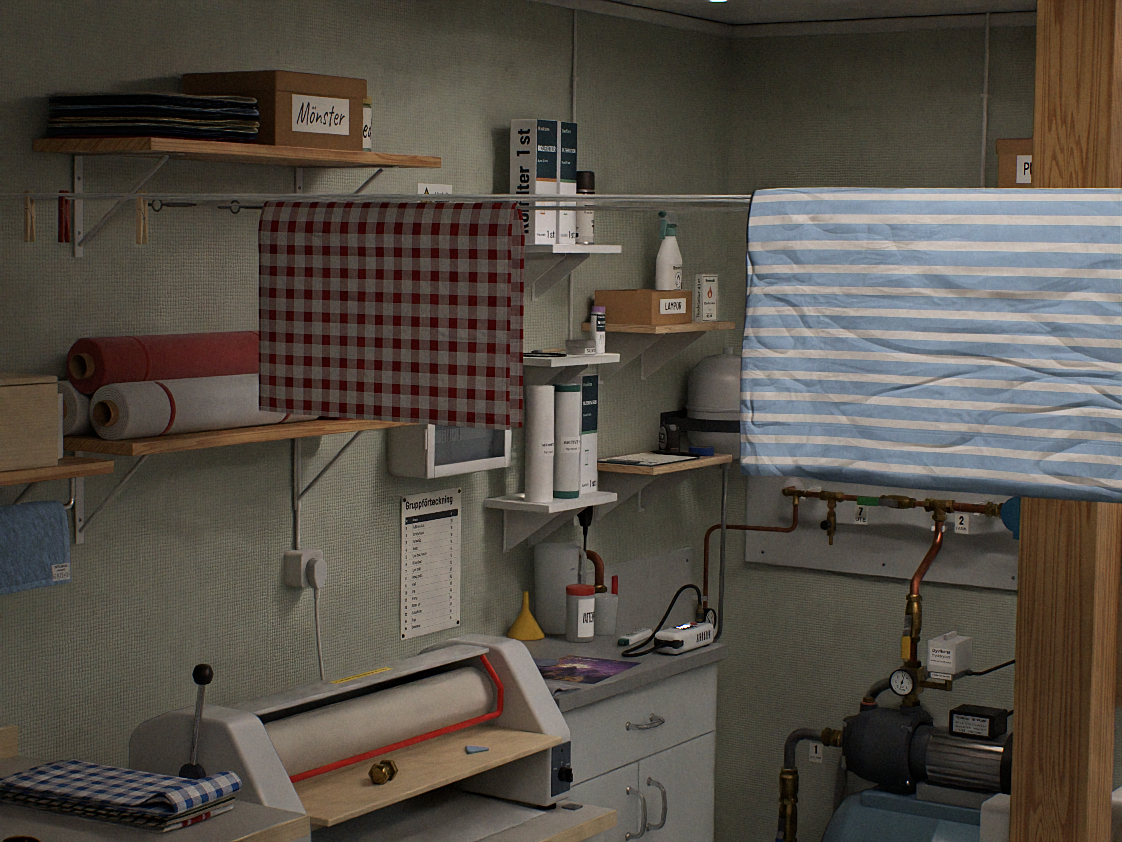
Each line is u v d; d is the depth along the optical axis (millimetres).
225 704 3918
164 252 3714
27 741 3506
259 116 3606
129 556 3684
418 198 2693
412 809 3868
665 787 4457
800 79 5319
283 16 3945
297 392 3467
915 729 5089
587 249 4566
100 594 3629
